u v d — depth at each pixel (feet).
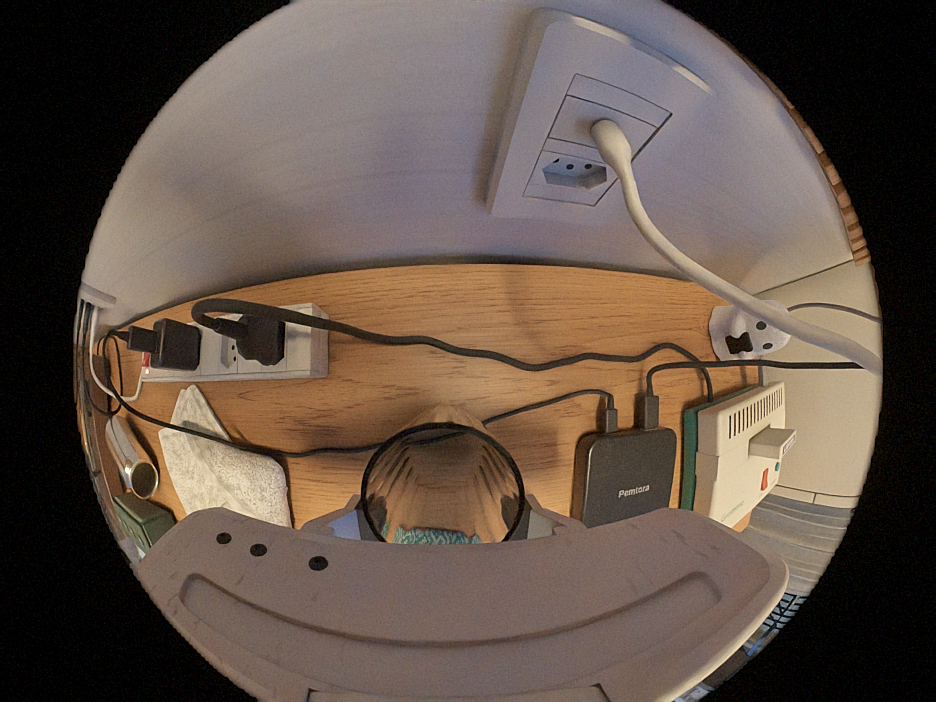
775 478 0.593
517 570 0.193
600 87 0.174
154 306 0.534
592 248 0.676
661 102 0.166
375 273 0.649
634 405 0.702
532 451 0.654
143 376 0.411
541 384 0.673
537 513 0.339
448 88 0.216
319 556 0.175
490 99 0.237
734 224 0.430
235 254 0.477
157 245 0.276
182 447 0.459
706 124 0.192
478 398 0.651
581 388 0.685
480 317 0.670
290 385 0.594
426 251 0.669
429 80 0.200
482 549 0.225
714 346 0.753
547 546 0.226
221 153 0.189
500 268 0.689
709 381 0.706
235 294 0.590
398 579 0.173
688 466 0.667
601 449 0.602
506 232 0.598
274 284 0.610
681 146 0.261
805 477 0.510
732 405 0.581
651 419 0.647
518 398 0.662
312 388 0.602
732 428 0.559
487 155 0.348
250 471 0.468
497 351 0.667
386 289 0.648
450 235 0.599
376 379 0.625
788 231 0.346
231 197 0.293
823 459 0.411
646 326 0.732
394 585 0.165
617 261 0.753
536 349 0.680
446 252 0.685
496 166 0.340
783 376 0.762
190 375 0.456
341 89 0.183
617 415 0.639
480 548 0.228
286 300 0.612
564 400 0.676
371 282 0.645
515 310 0.683
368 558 0.193
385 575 0.175
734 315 0.662
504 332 0.674
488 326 0.670
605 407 0.689
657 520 0.241
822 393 0.490
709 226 0.474
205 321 0.275
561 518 0.317
